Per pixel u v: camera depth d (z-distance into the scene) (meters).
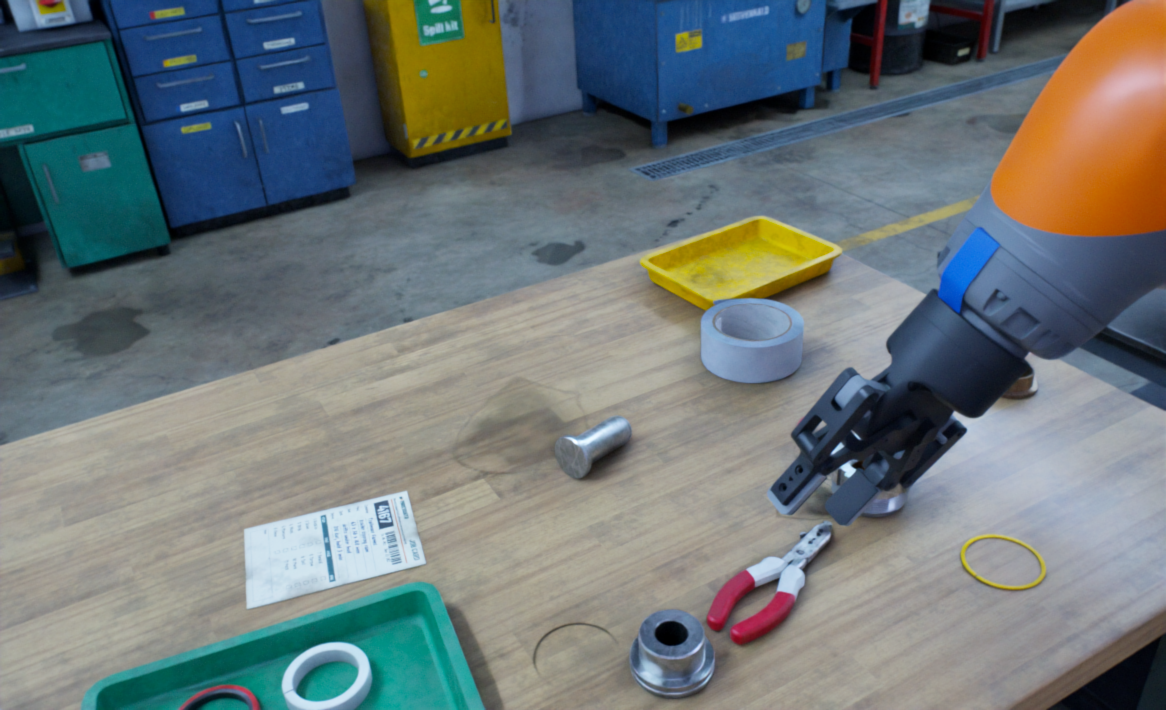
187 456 0.995
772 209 3.620
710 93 4.244
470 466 0.951
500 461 0.955
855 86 4.880
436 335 1.180
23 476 0.982
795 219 3.530
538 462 0.950
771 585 0.790
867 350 1.090
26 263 3.582
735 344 1.031
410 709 0.702
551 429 0.997
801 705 0.689
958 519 0.844
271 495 0.931
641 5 4.015
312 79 3.668
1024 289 0.553
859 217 3.511
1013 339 0.571
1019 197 0.555
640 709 0.694
